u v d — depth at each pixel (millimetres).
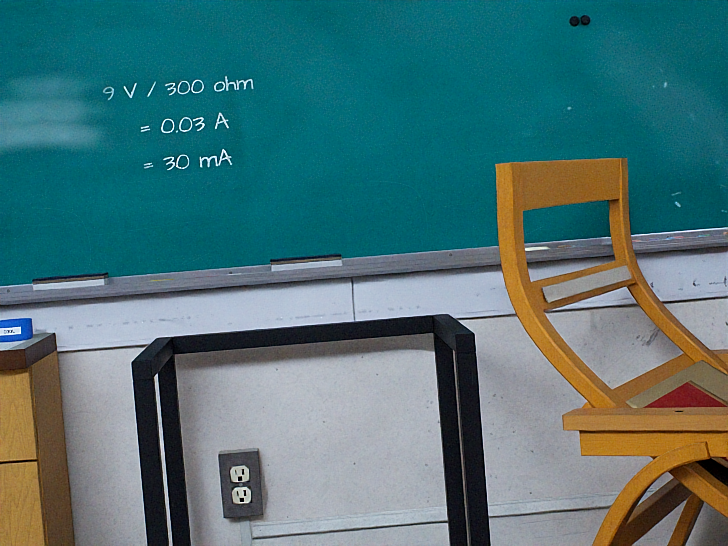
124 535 2740
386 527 2760
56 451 2610
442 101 2711
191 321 2711
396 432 2751
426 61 2706
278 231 2711
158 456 2259
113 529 2739
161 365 2404
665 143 2732
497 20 2708
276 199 2708
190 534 2745
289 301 2716
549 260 2733
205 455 2739
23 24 2673
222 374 2732
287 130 2702
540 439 2763
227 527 2747
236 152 2701
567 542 2775
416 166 2715
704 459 1944
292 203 2710
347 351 2740
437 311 2729
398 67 2705
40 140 2685
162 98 2690
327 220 2714
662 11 2719
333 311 2721
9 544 2441
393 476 2755
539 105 2719
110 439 2730
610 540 2009
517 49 2712
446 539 2765
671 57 2724
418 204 2719
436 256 2721
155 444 2258
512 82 2715
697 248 2743
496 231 2728
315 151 2706
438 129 2714
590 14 2714
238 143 2700
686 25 2723
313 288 2717
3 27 2672
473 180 2721
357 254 2719
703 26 2724
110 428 2729
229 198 2704
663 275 2743
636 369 2764
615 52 2720
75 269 2699
